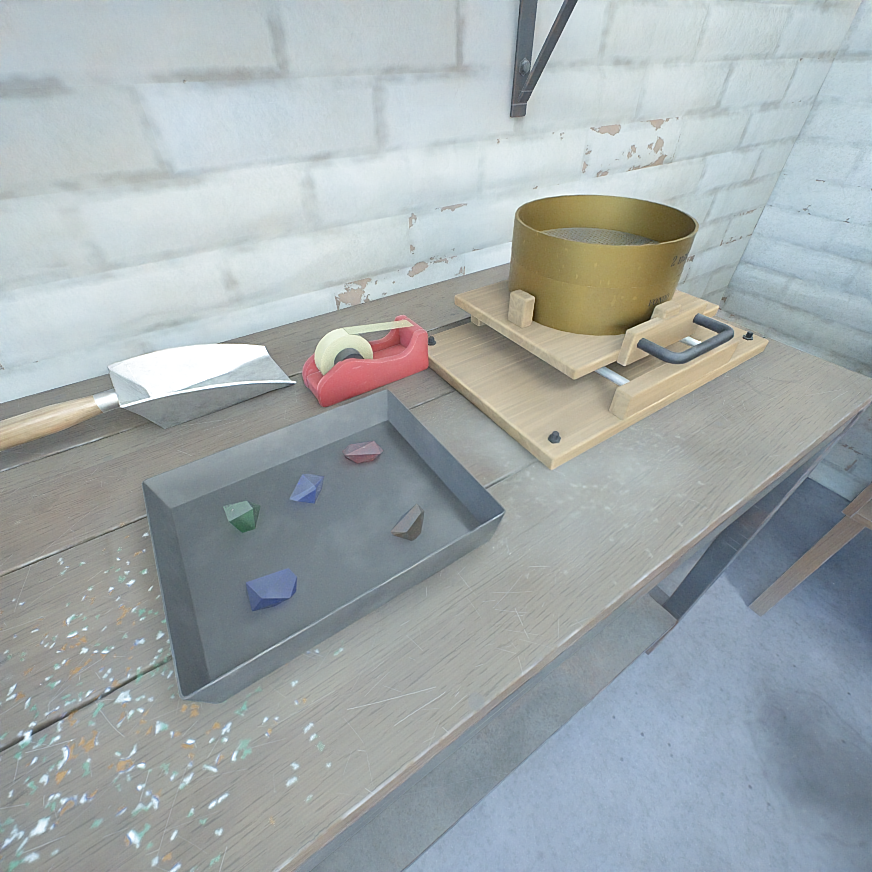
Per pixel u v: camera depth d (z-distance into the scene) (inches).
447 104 23.92
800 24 36.09
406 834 26.59
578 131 30.09
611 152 32.56
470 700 10.60
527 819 32.89
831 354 51.29
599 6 25.68
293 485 15.73
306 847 8.69
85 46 15.69
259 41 18.19
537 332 19.12
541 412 17.87
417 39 21.33
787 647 42.08
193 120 18.45
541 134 28.61
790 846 31.62
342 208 24.01
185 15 16.61
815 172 46.19
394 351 21.29
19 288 18.63
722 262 52.57
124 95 17.03
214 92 18.43
